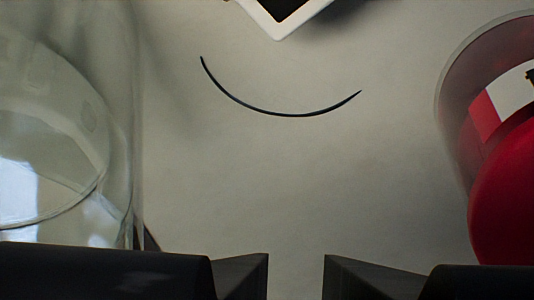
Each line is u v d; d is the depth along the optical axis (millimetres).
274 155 371
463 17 353
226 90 359
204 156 369
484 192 301
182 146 367
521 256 310
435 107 366
